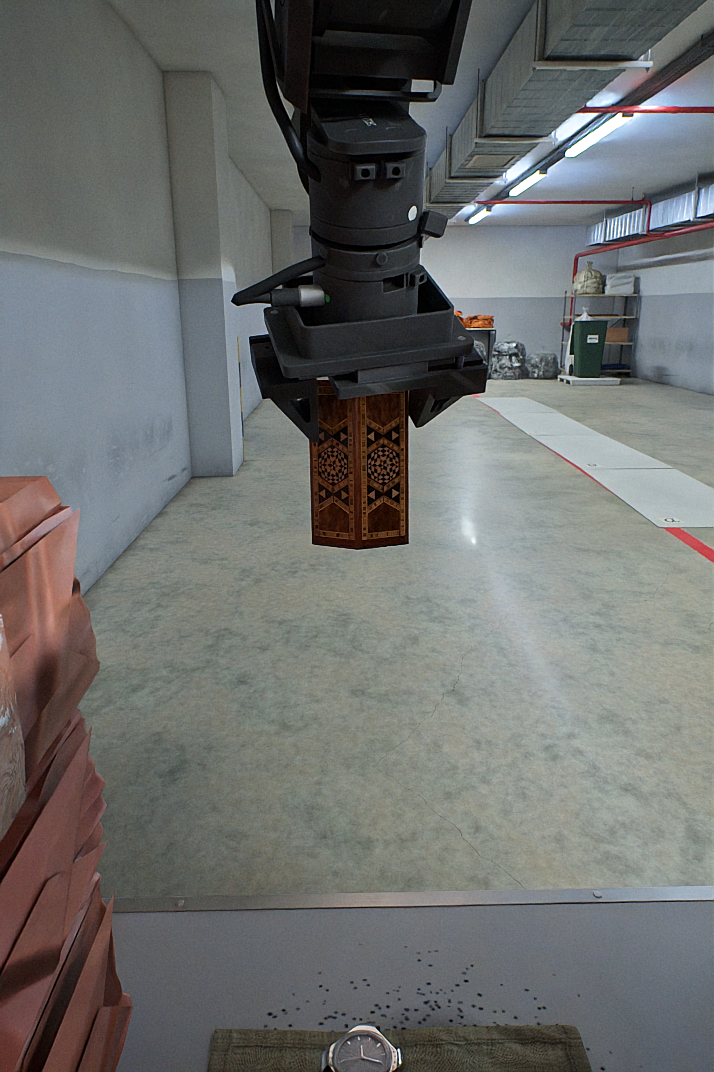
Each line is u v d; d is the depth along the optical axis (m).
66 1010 0.369
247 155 7.523
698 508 4.658
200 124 4.946
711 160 7.899
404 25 0.308
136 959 0.489
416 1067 0.416
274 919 0.520
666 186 9.589
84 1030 0.358
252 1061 0.421
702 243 10.870
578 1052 0.425
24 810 0.323
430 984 0.470
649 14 2.904
